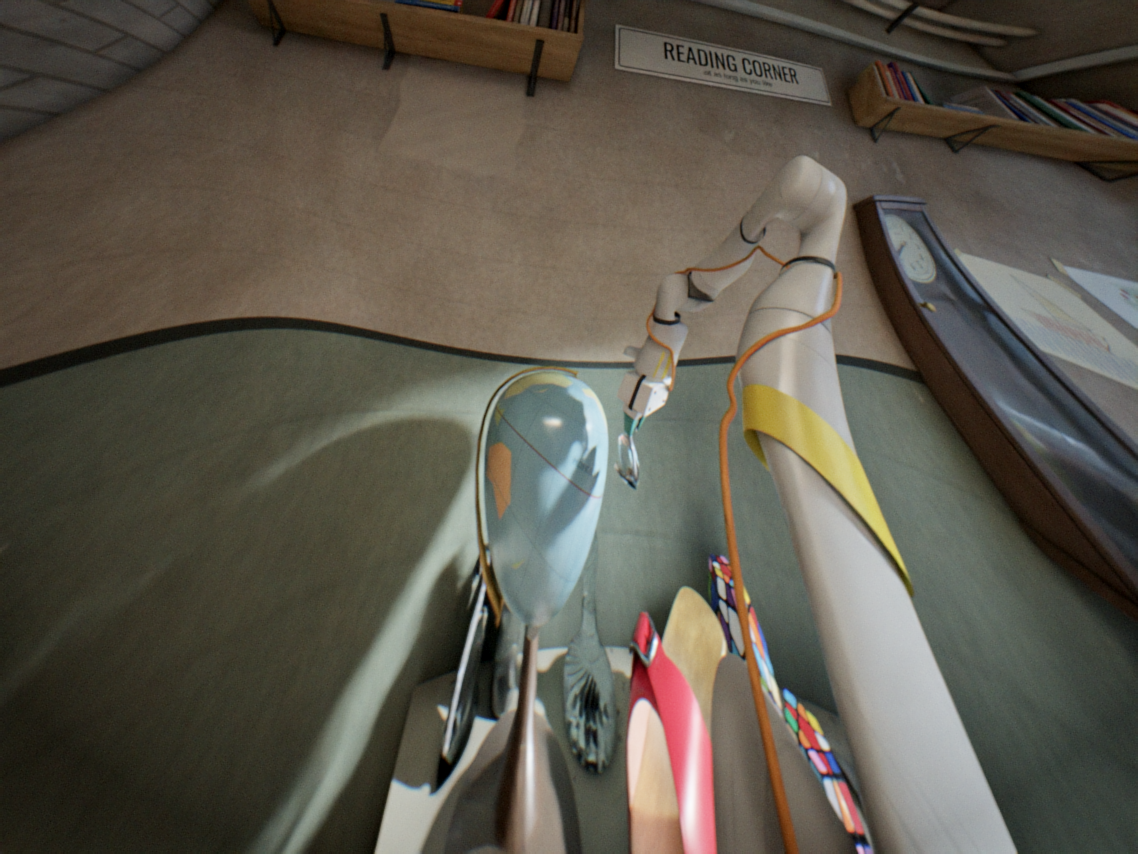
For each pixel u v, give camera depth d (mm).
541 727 567
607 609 671
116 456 684
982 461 914
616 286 1007
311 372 733
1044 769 764
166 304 768
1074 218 1452
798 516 236
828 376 285
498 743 553
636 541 704
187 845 592
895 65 1523
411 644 631
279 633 627
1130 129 1549
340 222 942
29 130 932
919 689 221
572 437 561
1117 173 1660
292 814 598
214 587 637
